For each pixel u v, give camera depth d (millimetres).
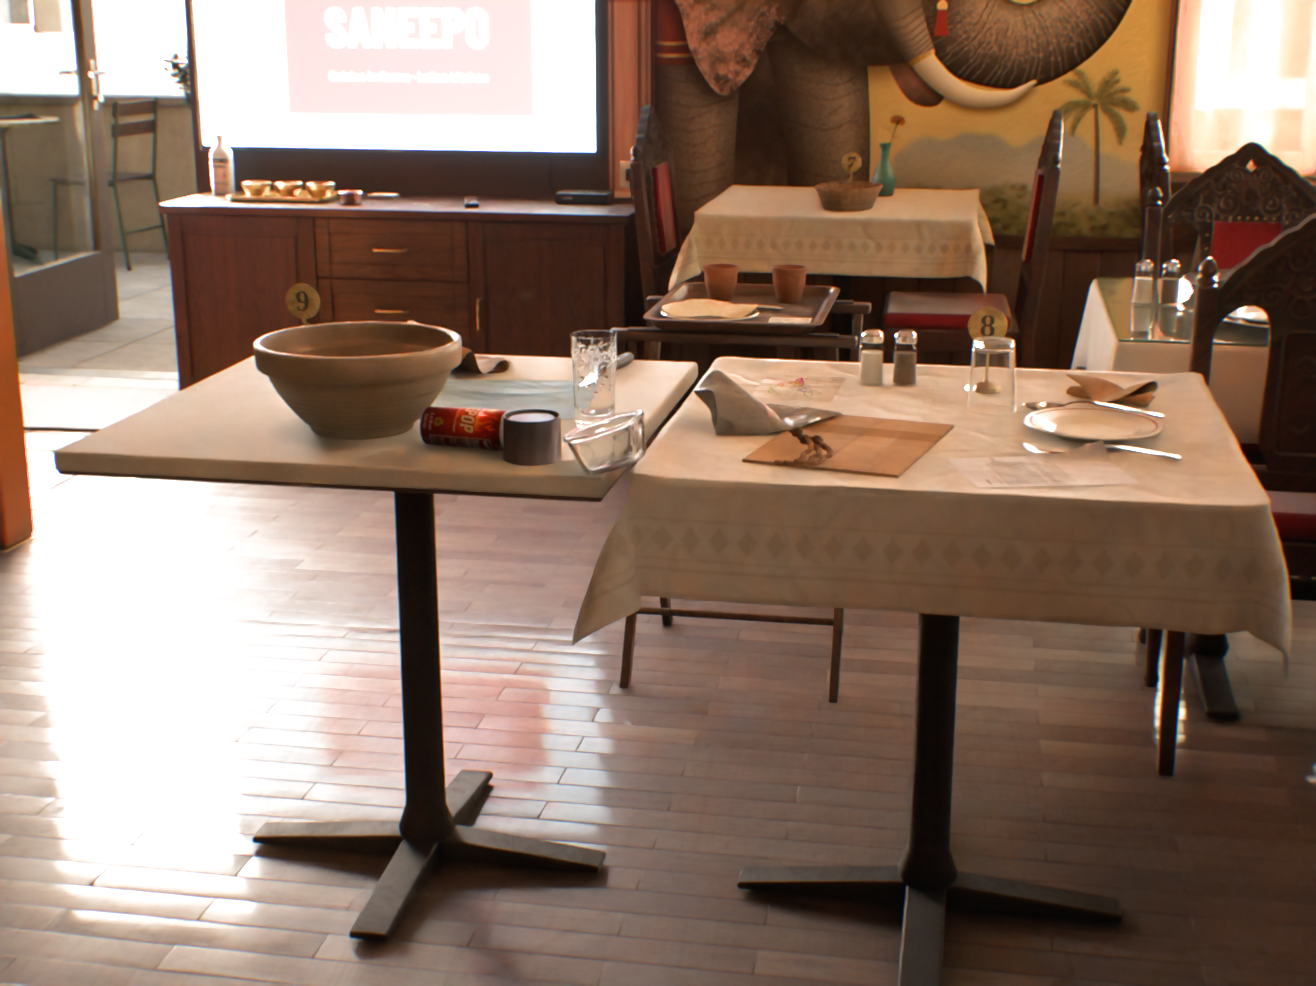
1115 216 5537
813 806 3032
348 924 2645
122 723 3376
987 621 3932
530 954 2563
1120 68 5418
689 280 5831
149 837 2918
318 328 2567
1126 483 2212
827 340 3287
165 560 4352
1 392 4382
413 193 5921
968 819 2985
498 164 5843
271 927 2636
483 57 5697
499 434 2345
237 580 4204
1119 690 3541
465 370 2885
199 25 5836
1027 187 5561
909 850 2685
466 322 5567
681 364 2934
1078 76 5446
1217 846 2890
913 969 2482
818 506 2181
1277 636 2070
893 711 3436
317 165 5955
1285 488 2999
